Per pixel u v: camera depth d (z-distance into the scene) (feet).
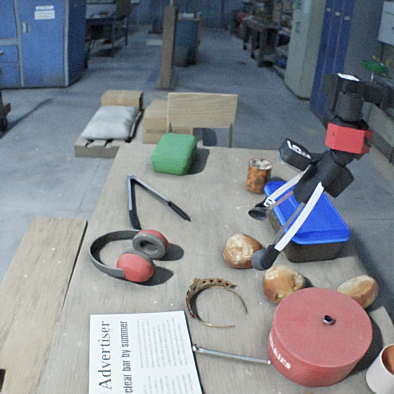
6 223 6.268
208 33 38.870
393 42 9.784
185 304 2.377
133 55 22.861
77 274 2.456
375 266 6.503
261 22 21.250
